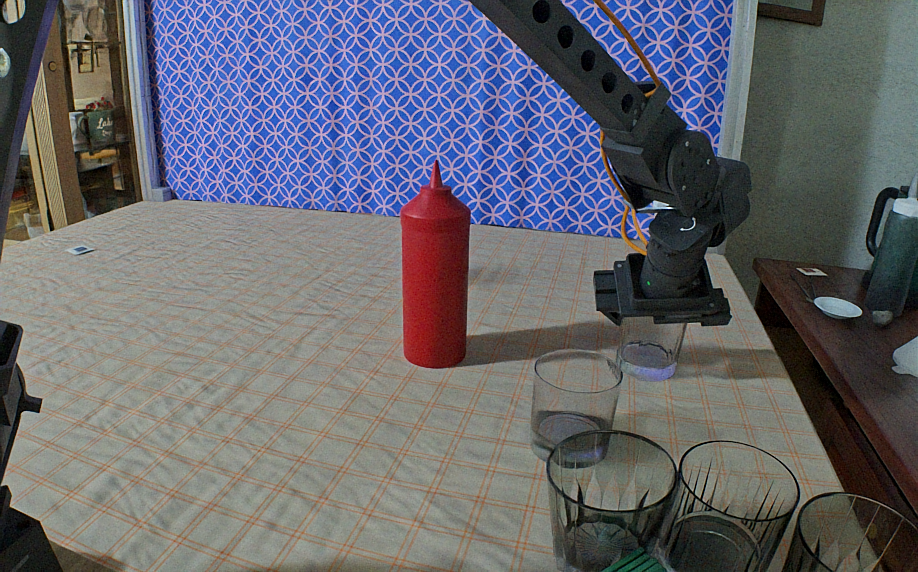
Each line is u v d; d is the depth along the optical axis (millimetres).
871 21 1094
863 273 1054
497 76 1155
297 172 1354
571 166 1178
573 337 747
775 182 1282
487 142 1206
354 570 380
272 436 527
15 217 1655
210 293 858
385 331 752
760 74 1206
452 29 1141
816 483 458
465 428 552
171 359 657
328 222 1263
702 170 462
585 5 1055
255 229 1203
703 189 471
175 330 732
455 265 623
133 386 593
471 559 394
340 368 656
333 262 1008
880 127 1168
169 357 661
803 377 998
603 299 617
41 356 641
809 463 486
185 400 575
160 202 1447
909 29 1076
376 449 516
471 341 731
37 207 1740
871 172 1209
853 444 644
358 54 1212
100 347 674
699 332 764
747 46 957
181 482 454
